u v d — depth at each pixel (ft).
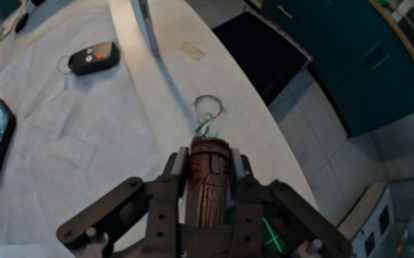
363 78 2.339
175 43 0.631
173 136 0.499
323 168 3.091
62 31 0.689
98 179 0.440
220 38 3.557
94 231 0.169
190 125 0.512
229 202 0.428
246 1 5.059
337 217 2.577
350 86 2.762
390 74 1.639
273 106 3.662
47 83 0.565
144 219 0.405
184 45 0.627
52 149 0.465
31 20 0.795
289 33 3.956
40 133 0.483
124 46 0.629
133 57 0.606
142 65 0.592
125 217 0.264
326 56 3.139
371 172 2.908
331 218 2.593
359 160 3.085
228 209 0.417
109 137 0.491
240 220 0.187
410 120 1.783
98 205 0.218
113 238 0.213
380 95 2.010
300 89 3.851
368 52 1.926
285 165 0.464
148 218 0.192
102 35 0.656
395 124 2.321
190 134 0.502
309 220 0.175
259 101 0.543
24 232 0.319
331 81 3.285
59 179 0.428
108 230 0.204
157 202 0.222
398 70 1.427
